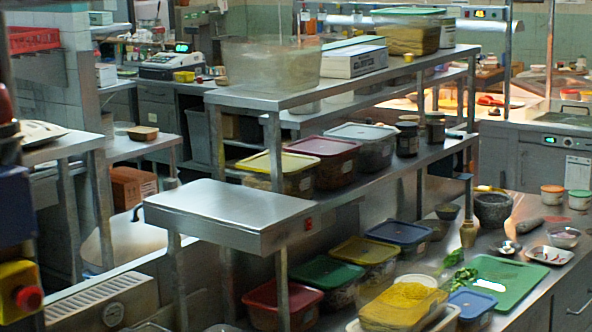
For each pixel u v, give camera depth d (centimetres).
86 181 445.4
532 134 486.9
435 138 294.2
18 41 407.9
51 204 437.4
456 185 367.6
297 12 571.6
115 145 478.9
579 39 786.8
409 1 896.7
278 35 1027.9
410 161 276.7
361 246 290.1
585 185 470.8
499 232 324.1
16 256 125.0
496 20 475.1
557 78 645.0
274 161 220.4
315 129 590.5
